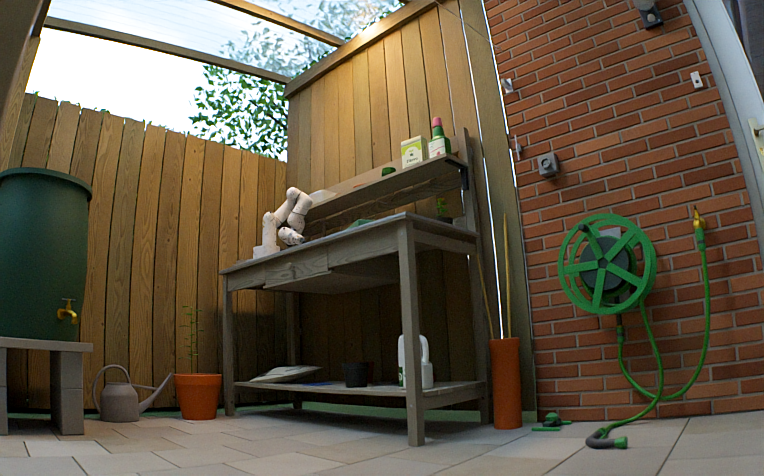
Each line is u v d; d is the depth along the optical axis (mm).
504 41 2246
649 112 1682
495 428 1834
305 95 3457
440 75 2525
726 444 980
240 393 2669
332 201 2674
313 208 2783
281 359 3140
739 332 1343
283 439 1840
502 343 1860
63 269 1711
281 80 3546
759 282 1313
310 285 2412
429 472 1235
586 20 1919
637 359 1612
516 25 2201
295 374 2495
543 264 1972
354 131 2993
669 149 1612
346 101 3088
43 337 1604
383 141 2780
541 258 1978
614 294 1605
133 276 2492
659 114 1650
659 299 1585
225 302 2723
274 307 3193
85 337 2212
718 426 1189
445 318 2300
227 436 1883
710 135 1492
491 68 2283
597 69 1865
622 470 991
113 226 2450
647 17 1662
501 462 1269
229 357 2660
